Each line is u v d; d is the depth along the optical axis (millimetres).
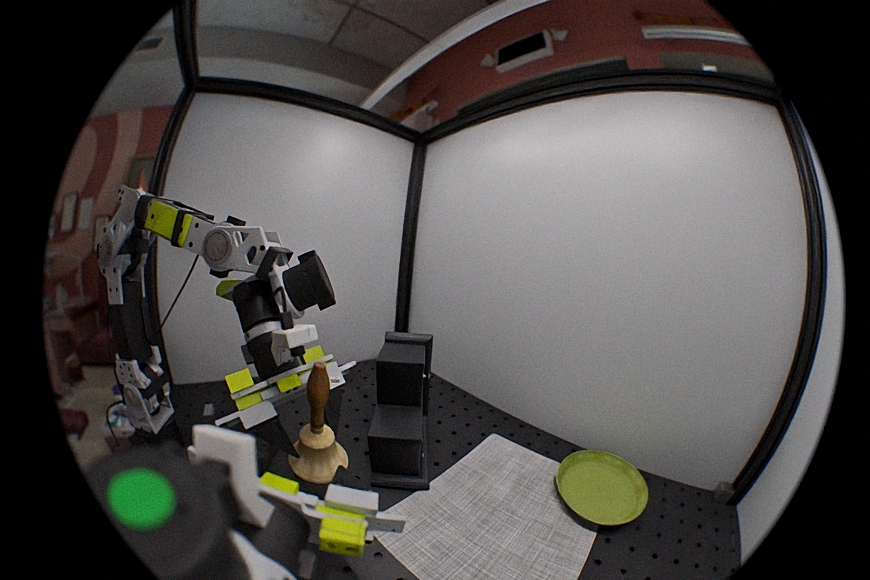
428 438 478
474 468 391
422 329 860
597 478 324
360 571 155
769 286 142
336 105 541
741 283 196
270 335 221
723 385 215
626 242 378
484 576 163
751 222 162
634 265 370
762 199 128
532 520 258
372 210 765
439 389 711
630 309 380
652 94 250
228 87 284
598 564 146
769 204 116
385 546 204
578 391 459
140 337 154
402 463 336
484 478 364
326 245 681
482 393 665
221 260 183
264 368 210
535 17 601
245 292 211
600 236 418
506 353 605
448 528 250
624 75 262
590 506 260
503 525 254
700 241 259
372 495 146
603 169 390
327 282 269
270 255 209
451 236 738
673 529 138
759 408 133
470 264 686
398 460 334
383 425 354
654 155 298
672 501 200
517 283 577
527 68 743
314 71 1007
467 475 372
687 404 272
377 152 719
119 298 112
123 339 116
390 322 909
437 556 197
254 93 362
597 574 125
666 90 220
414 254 881
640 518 198
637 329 368
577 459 381
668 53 256
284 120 472
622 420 376
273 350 213
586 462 375
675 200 286
